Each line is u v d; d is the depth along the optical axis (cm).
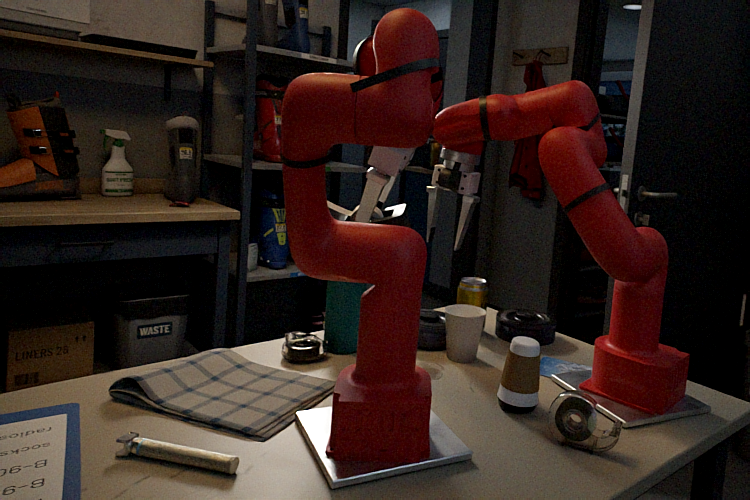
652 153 206.9
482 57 369.6
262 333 294.6
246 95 228.2
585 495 75.3
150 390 89.2
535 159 345.1
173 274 258.8
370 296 79.1
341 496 70.9
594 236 93.1
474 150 117.1
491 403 98.1
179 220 210.3
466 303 128.4
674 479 223.1
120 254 202.8
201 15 257.1
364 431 75.7
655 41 198.0
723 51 230.2
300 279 303.8
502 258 384.7
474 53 374.7
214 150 267.6
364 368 79.8
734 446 252.9
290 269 254.3
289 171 71.5
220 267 224.9
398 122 68.3
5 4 216.2
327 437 81.2
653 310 100.6
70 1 227.3
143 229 206.3
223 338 229.5
